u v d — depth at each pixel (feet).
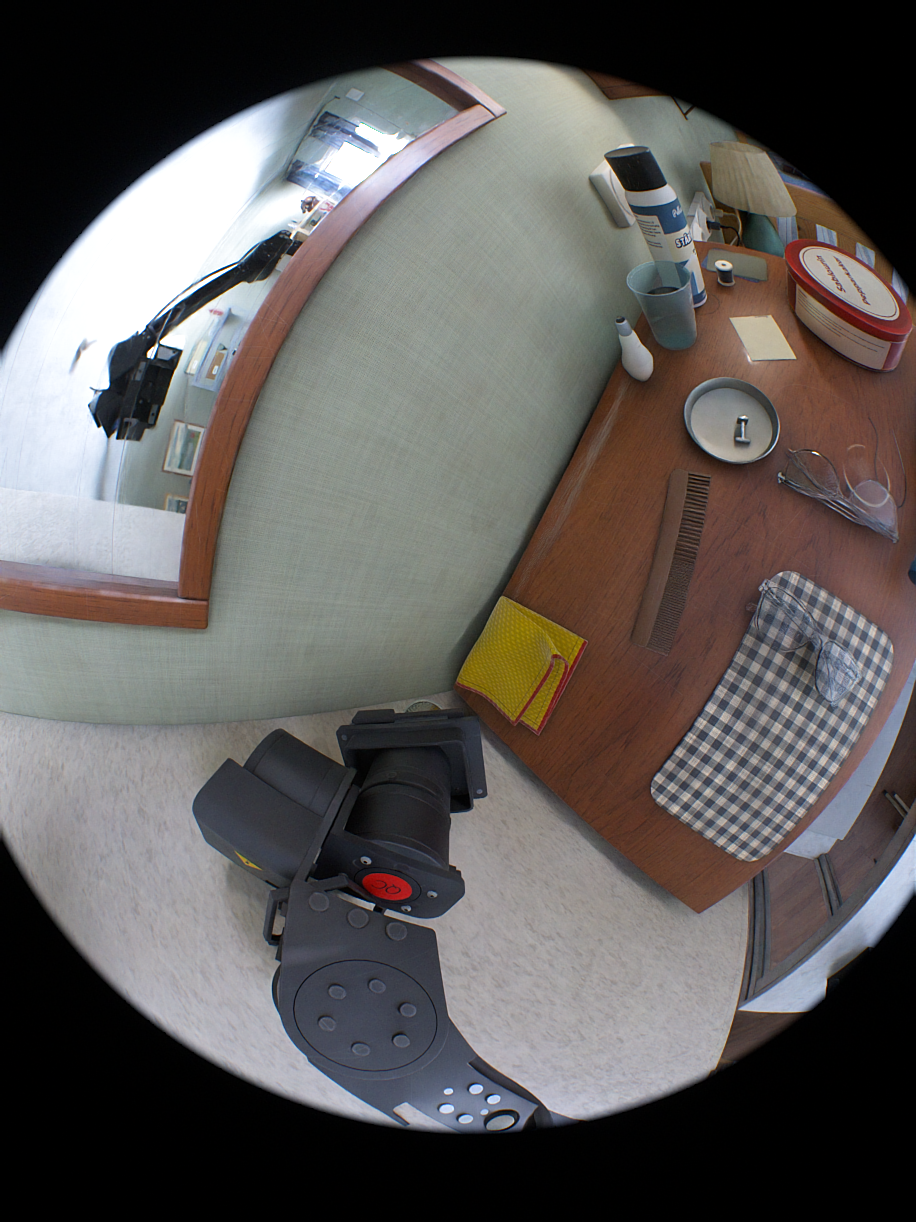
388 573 0.869
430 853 0.349
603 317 0.823
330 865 0.318
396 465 0.708
